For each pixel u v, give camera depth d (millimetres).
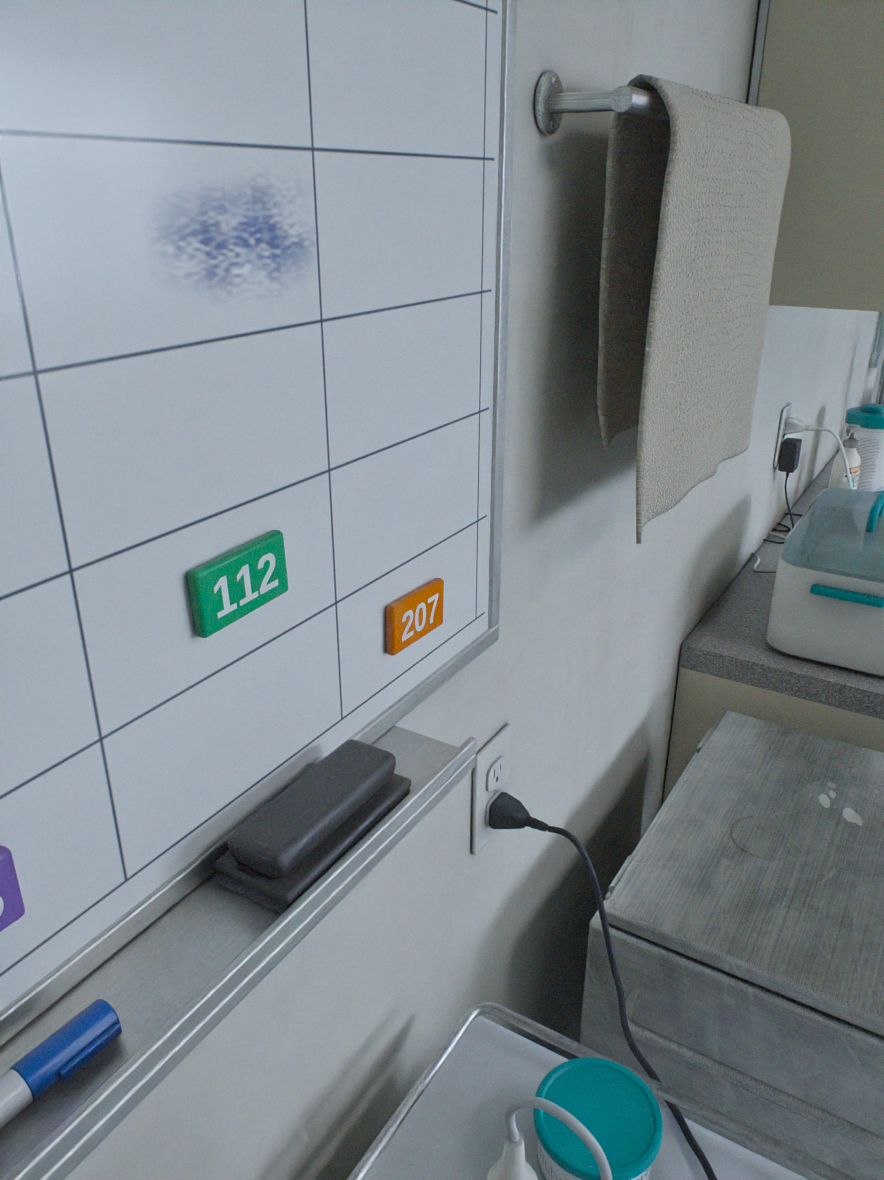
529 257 731
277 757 554
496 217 640
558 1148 657
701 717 1462
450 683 772
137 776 456
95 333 381
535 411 801
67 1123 368
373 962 760
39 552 380
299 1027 679
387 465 589
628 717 1270
